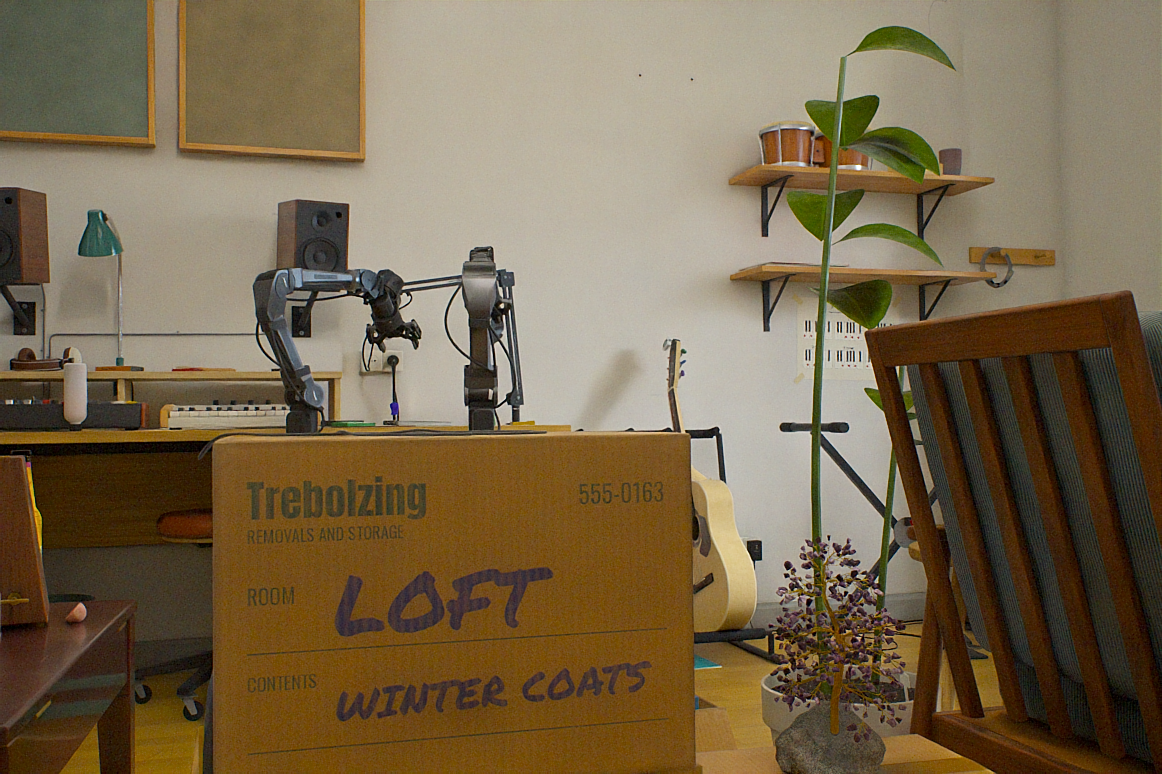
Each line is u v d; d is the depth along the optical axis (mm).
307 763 940
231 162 3625
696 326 4065
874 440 4256
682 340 4048
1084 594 1460
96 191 3508
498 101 3882
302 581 942
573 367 3929
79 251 3232
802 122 3955
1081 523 1443
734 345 4105
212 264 3599
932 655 1784
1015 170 4472
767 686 2101
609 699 1008
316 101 3642
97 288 3500
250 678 929
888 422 1744
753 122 4154
